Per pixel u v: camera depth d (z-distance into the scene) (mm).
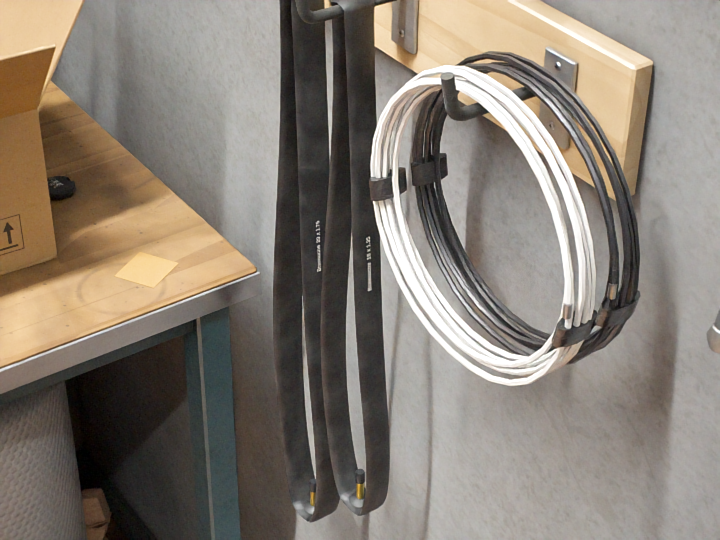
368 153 1226
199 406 1616
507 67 1052
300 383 1545
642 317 1102
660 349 1096
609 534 1235
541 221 1170
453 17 1145
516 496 1342
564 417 1234
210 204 1708
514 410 1297
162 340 1534
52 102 1796
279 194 1376
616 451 1187
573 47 1035
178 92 1680
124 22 1745
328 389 1419
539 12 1060
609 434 1187
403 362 1440
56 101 1798
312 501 1599
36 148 1436
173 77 1678
